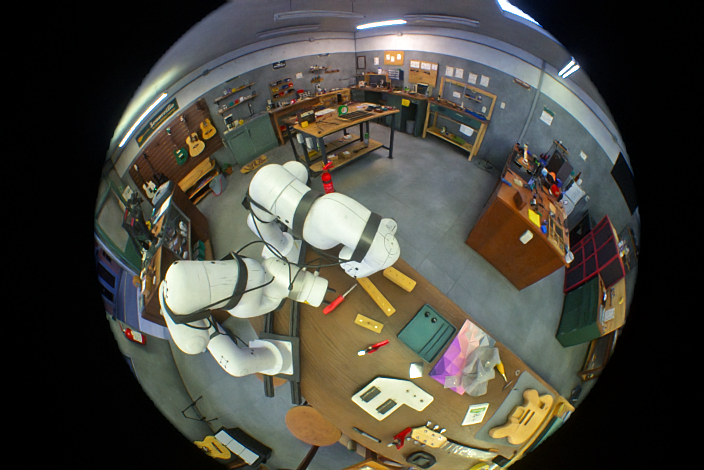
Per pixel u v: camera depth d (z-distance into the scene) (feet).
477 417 0.882
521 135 5.720
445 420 0.994
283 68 6.742
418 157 8.619
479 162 8.667
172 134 3.817
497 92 5.096
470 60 4.602
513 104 4.860
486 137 7.803
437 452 0.618
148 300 1.203
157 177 4.103
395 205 6.570
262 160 9.196
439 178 7.577
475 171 8.130
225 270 0.637
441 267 5.098
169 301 0.308
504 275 4.710
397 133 10.485
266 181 0.741
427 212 6.362
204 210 7.033
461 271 4.978
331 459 1.445
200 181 7.518
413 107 9.775
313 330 1.782
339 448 1.831
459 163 8.486
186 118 4.086
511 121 5.724
